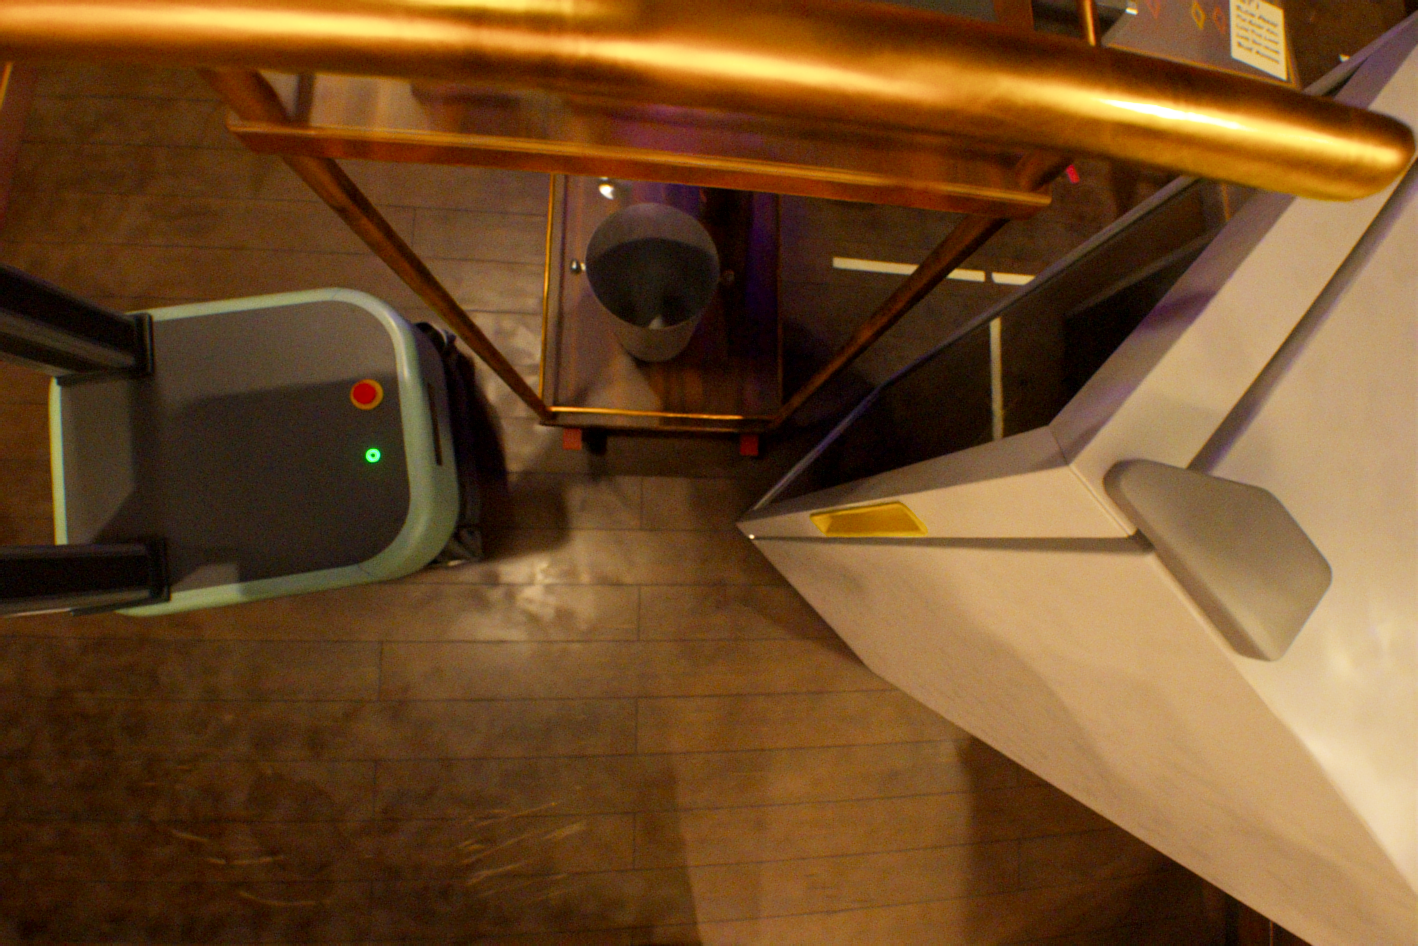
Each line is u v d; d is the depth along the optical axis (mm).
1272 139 108
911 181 251
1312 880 248
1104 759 366
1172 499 177
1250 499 181
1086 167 1224
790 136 245
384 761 912
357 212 286
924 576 389
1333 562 195
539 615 970
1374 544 199
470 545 883
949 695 624
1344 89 272
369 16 86
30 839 825
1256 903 328
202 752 876
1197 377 195
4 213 915
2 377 890
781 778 995
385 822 902
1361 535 199
